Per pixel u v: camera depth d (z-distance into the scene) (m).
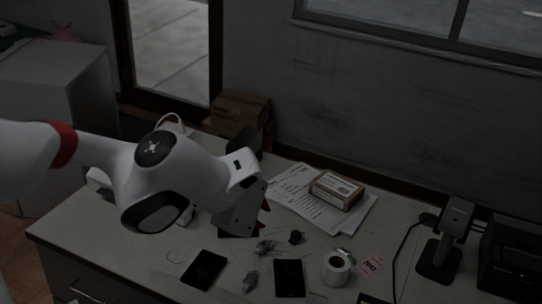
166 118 3.541
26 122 0.659
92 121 2.370
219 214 0.845
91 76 2.298
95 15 3.345
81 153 0.747
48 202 2.485
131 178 0.723
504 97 2.411
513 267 1.127
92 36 3.462
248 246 1.283
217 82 3.190
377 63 2.614
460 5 2.312
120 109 3.608
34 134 0.630
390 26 2.526
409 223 1.398
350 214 1.400
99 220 1.331
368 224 1.384
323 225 1.355
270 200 1.439
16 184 0.594
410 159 2.828
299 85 2.904
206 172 0.738
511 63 2.332
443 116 2.603
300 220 1.381
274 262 1.223
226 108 2.869
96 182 1.397
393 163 2.893
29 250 2.400
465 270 1.258
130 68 3.478
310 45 2.736
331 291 1.174
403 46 2.469
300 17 2.708
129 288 1.210
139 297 1.211
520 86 2.351
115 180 0.772
